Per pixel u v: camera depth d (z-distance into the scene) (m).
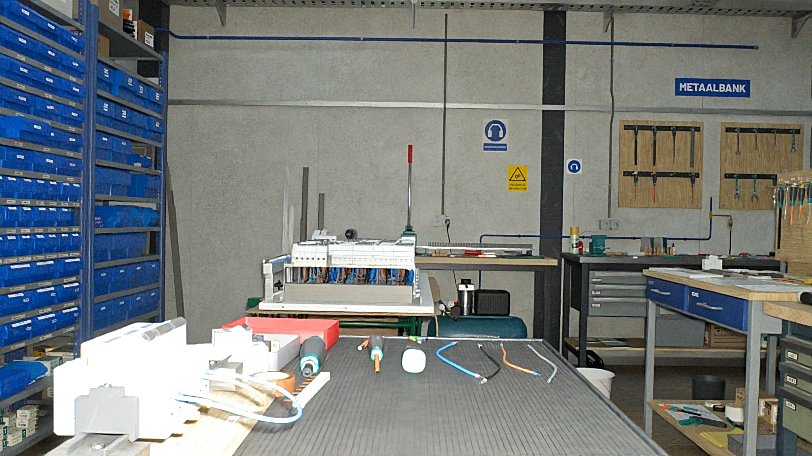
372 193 5.697
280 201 5.711
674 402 3.606
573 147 5.664
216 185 5.718
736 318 2.589
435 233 5.694
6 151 2.932
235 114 5.706
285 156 5.704
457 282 5.698
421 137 5.683
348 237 3.603
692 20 5.630
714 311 2.785
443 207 5.669
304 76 5.691
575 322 5.687
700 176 5.633
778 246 3.531
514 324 5.270
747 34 5.625
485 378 0.946
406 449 0.664
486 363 1.075
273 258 2.536
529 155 5.671
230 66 5.700
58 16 3.350
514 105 5.645
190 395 0.573
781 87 5.627
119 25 4.156
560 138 5.661
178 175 5.722
